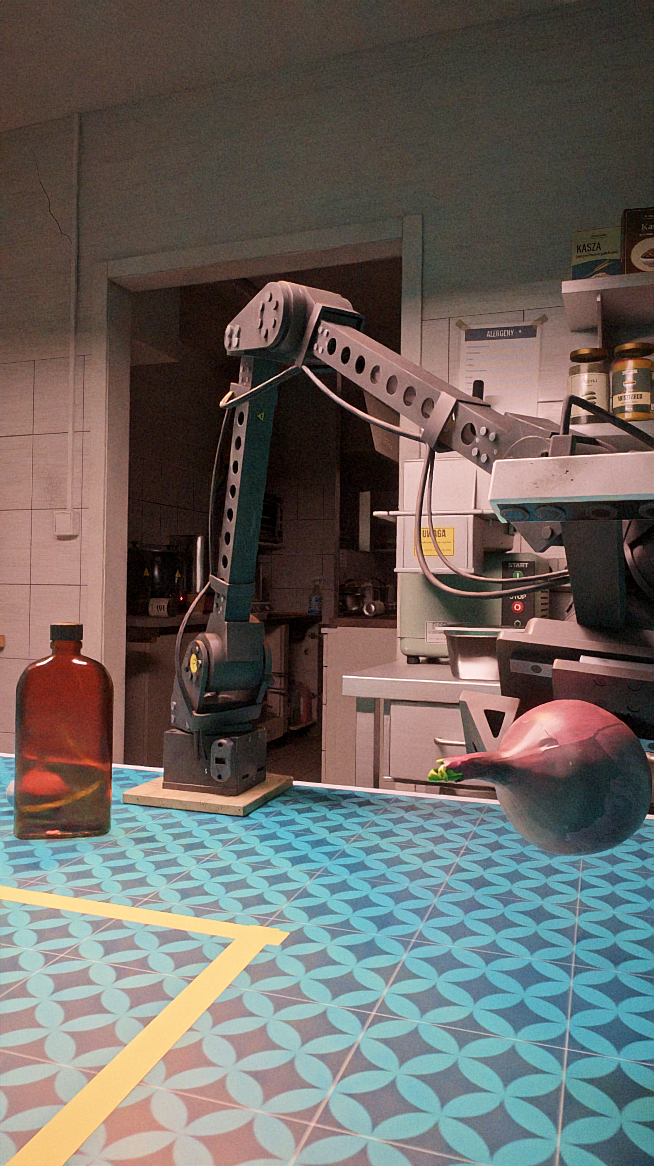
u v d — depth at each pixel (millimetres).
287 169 2469
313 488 5994
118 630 2743
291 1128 387
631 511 399
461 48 2289
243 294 4168
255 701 987
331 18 2263
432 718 1568
